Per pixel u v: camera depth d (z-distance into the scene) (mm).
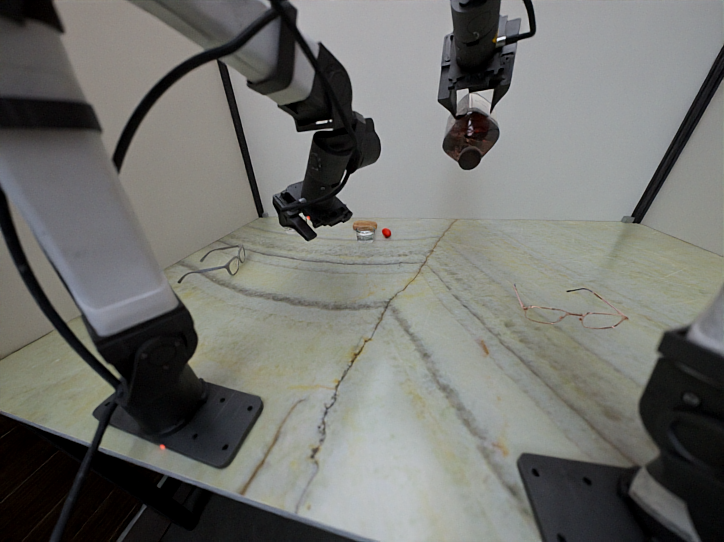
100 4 444
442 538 173
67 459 477
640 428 227
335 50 659
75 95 138
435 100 666
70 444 413
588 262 510
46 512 449
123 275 179
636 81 556
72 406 283
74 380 317
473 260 548
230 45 183
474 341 337
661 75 541
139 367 192
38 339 394
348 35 636
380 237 708
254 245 712
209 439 234
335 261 586
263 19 185
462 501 191
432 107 675
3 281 356
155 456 232
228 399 271
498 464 211
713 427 118
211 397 274
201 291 500
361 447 229
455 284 466
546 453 215
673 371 135
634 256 520
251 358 334
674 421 132
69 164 145
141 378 196
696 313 356
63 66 129
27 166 133
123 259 177
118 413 262
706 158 534
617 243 581
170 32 578
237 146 835
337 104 243
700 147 546
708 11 478
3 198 163
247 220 914
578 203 713
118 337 182
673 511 144
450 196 787
